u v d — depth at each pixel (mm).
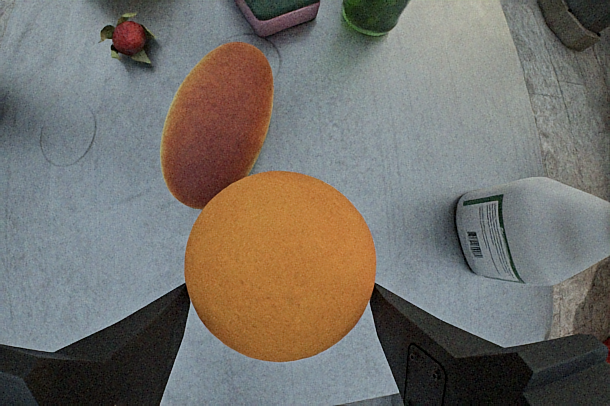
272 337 89
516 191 187
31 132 215
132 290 215
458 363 66
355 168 252
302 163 246
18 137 212
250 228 90
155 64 238
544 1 1308
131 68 235
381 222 250
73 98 224
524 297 264
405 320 92
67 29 229
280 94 251
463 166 268
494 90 286
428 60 277
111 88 230
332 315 92
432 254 254
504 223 196
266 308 86
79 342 66
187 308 114
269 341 89
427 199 259
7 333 190
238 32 252
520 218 180
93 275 212
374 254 112
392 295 109
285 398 222
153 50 239
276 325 87
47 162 215
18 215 205
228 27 252
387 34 274
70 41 228
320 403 226
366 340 237
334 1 270
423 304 247
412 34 279
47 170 214
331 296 90
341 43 265
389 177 256
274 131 246
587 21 1156
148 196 226
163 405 207
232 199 99
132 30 209
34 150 214
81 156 220
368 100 262
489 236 214
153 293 218
